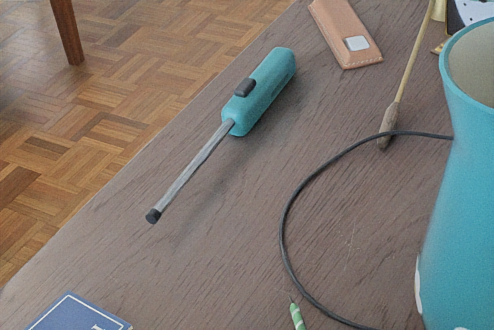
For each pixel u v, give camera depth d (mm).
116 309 594
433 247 431
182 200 673
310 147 705
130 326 551
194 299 593
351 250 611
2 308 606
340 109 740
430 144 691
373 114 730
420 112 724
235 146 718
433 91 745
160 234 647
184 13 2607
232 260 617
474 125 363
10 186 2062
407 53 795
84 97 2319
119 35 2551
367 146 698
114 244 644
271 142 716
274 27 857
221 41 2457
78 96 2326
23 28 2658
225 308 584
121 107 2262
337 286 587
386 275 589
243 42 2439
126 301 599
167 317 583
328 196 658
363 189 659
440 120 713
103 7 2699
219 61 2377
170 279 610
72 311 566
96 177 2050
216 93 780
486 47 407
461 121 372
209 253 625
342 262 604
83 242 649
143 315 587
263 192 670
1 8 2783
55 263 635
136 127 2186
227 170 695
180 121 753
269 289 592
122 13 2653
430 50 790
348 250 612
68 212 1964
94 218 669
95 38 2555
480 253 399
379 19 846
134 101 2276
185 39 2488
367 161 684
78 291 611
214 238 637
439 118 715
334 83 771
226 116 714
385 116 703
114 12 2664
